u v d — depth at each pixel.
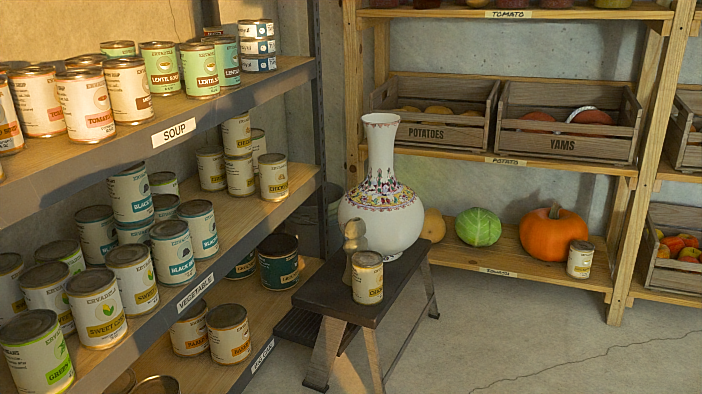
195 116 0.970
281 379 1.393
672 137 1.409
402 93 1.832
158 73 1.034
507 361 1.435
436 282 1.798
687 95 1.529
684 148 1.324
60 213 1.140
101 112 0.770
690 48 1.524
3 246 1.024
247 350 1.306
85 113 0.755
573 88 1.632
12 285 0.881
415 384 1.365
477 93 1.742
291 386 1.369
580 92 1.629
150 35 1.331
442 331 1.558
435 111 1.648
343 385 1.368
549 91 1.659
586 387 1.341
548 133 1.564
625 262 1.474
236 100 1.094
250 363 1.298
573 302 1.674
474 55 1.745
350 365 1.435
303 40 1.939
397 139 1.593
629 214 1.434
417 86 1.804
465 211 1.723
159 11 1.351
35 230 1.087
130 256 0.904
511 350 1.475
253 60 1.246
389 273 1.364
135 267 0.888
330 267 1.398
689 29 1.208
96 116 0.765
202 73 1.000
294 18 1.918
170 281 1.002
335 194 2.025
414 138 1.572
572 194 1.812
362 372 1.410
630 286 1.525
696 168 1.337
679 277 1.457
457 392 1.336
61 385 0.753
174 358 1.318
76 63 0.848
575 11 1.275
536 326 1.569
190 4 1.463
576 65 1.648
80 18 1.127
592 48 1.614
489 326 1.574
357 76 1.550
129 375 1.104
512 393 1.329
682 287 1.465
